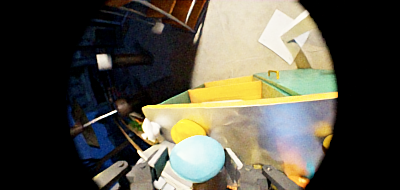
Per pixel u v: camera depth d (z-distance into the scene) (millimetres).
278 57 607
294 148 115
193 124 210
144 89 1916
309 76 204
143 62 1269
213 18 739
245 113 150
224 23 718
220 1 617
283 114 114
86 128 1423
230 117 168
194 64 1067
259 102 144
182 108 224
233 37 744
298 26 262
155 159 58
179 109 231
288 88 168
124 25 1557
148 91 1842
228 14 656
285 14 397
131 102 1463
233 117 165
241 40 721
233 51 803
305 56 450
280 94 201
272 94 271
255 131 152
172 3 441
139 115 1009
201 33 871
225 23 714
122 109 1269
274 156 145
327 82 104
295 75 279
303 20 198
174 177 163
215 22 752
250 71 798
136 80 2008
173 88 1396
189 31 920
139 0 252
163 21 757
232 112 163
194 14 749
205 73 1045
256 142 158
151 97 1861
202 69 1045
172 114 256
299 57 490
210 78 1040
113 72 3411
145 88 1875
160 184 764
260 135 149
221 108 171
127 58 970
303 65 491
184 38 987
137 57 1121
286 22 424
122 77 2652
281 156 136
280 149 133
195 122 221
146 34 1268
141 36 1353
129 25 1444
